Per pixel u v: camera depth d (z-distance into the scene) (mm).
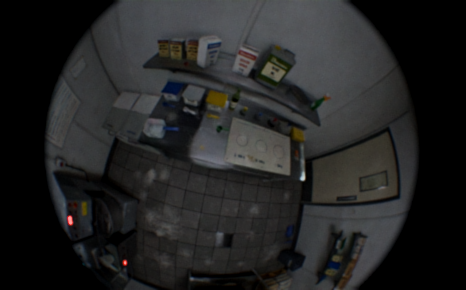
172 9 256
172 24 379
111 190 899
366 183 1845
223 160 913
